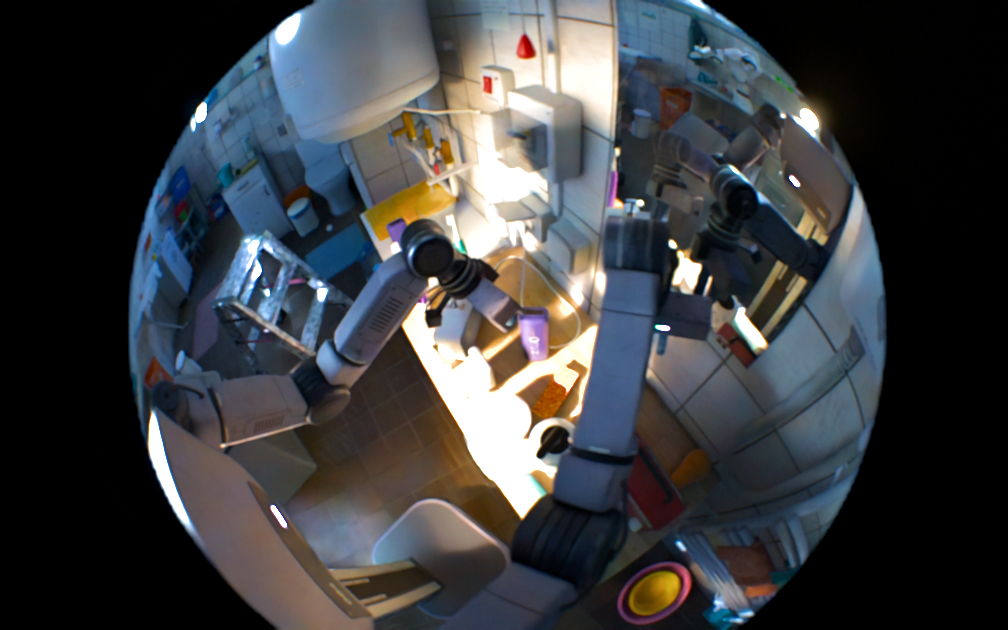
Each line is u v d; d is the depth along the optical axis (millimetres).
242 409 361
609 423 301
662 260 312
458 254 520
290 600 156
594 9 265
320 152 2243
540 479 647
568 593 234
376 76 501
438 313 568
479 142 827
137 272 1160
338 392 520
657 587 1034
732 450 447
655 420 683
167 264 1800
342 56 418
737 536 446
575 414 711
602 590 1083
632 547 546
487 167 878
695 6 130
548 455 569
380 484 1421
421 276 483
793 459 360
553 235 676
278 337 1325
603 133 448
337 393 518
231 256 2505
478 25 474
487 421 659
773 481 422
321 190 2105
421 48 525
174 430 186
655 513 481
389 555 1022
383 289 476
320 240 2345
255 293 2157
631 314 312
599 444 298
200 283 2413
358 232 2316
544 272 909
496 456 679
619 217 339
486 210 1067
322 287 1663
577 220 660
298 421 491
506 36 448
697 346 522
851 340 170
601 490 281
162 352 1698
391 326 518
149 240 1429
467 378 774
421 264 469
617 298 319
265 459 1108
